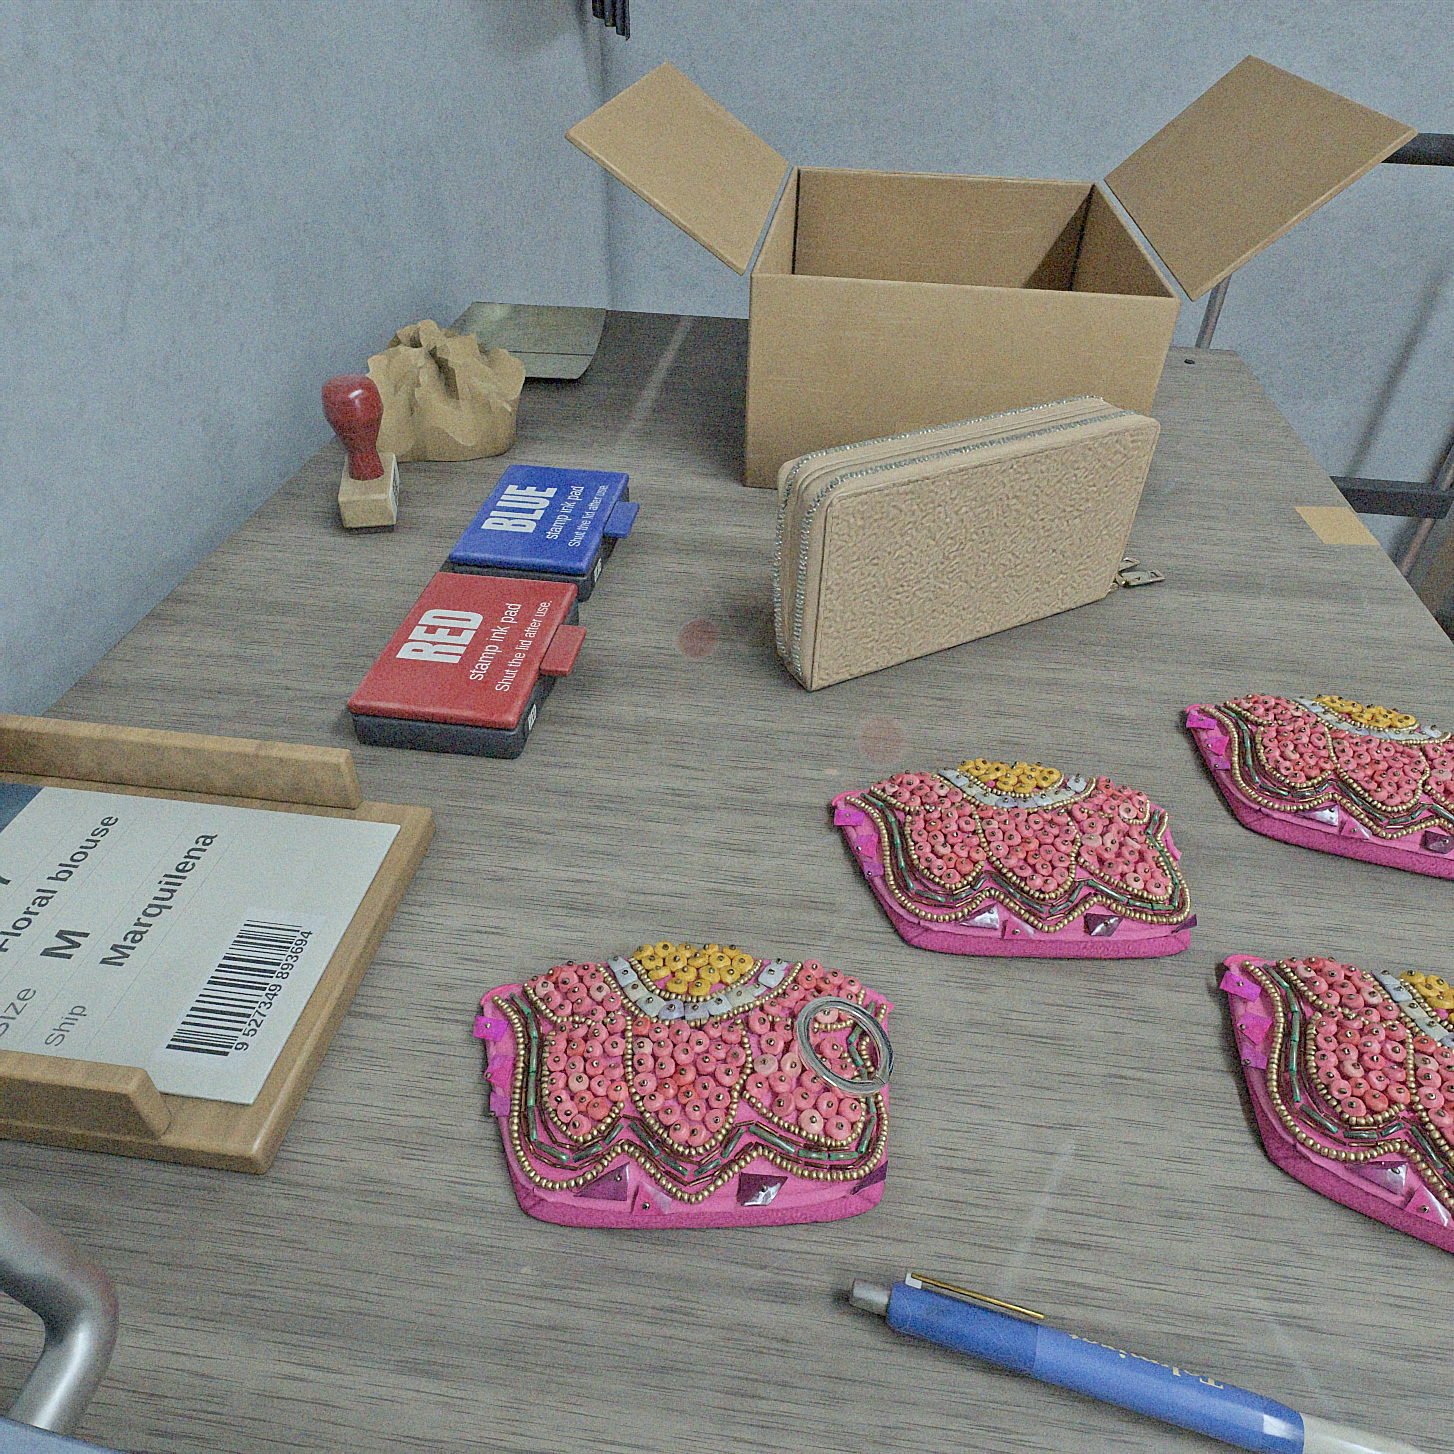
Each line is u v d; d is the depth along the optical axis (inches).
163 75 18.90
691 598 19.44
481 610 17.43
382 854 13.41
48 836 13.52
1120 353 20.31
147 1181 10.52
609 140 20.20
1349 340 51.64
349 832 13.70
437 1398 9.08
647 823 14.73
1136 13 44.63
